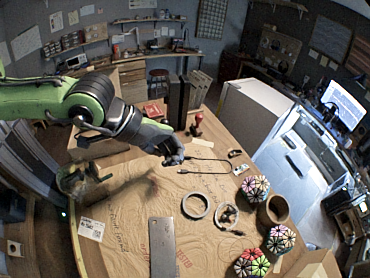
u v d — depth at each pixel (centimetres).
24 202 65.5
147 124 21.1
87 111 13.6
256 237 26.7
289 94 129.4
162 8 137.0
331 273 8.5
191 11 153.2
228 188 36.0
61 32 97.0
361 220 46.3
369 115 55.2
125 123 18.5
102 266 19.6
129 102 186.9
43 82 10.4
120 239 24.9
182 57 218.8
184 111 43.1
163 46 188.7
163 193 33.9
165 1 128.4
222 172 39.4
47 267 48.2
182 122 46.6
